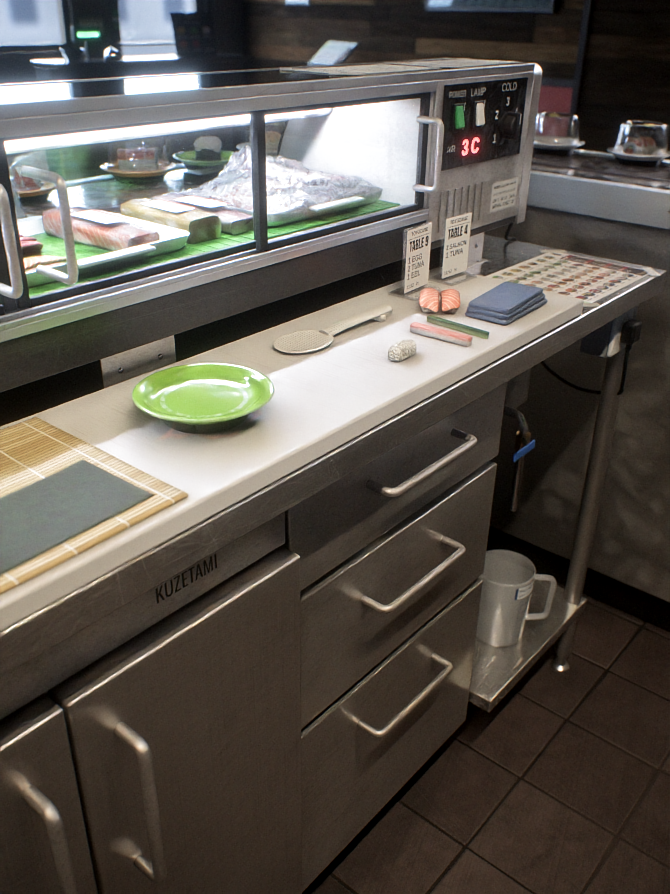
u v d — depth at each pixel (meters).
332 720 1.223
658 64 3.802
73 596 0.673
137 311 0.963
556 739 1.782
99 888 0.894
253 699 0.997
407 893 1.469
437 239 1.390
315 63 6.086
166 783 0.917
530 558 2.298
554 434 2.050
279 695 1.039
